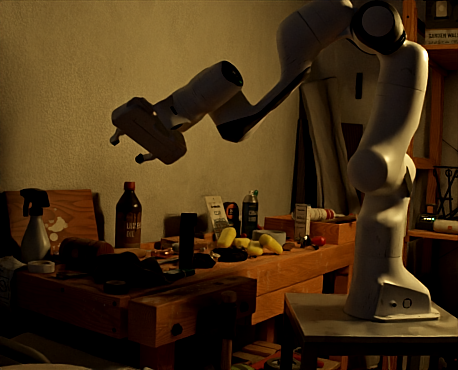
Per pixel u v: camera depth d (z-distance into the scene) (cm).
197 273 138.9
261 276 155.2
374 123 126.0
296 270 172.4
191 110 125.9
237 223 208.1
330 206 255.2
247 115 132.1
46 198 137.1
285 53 128.2
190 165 208.2
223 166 225.4
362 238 128.8
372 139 123.8
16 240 142.3
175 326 110.3
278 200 263.7
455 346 114.5
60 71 155.6
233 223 206.1
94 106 167.7
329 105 269.8
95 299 114.3
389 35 118.0
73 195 161.2
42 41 149.6
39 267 128.0
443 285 257.6
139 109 125.6
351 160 123.1
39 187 152.6
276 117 257.1
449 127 255.0
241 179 236.1
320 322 123.0
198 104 125.4
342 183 257.3
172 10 193.7
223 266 149.7
